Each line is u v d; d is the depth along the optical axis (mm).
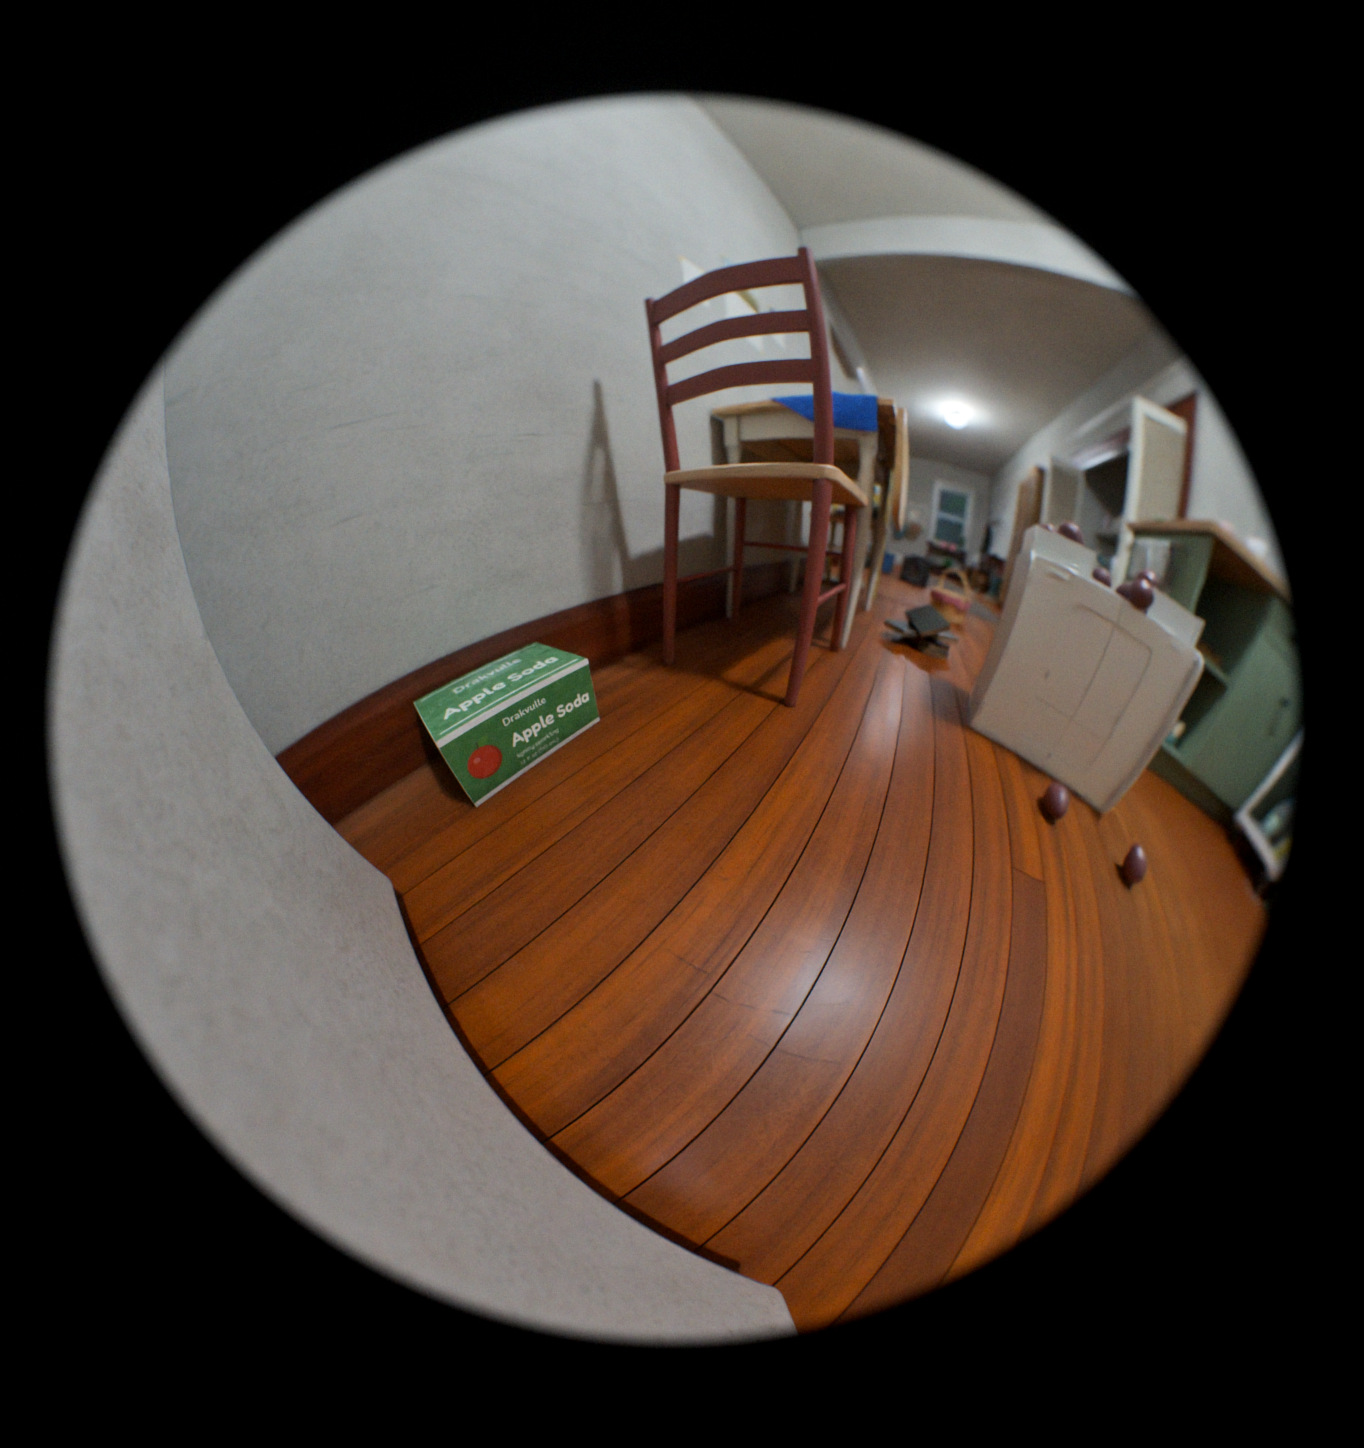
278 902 54
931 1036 116
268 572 139
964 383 995
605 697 622
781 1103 107
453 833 341
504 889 285
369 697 344
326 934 80
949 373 985
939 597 1260
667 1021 183
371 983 88
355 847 289
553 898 283
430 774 434
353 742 329
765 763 451
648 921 267
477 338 173
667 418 409
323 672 268
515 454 371
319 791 282
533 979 207
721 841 345
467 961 208
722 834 353
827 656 778
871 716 541
